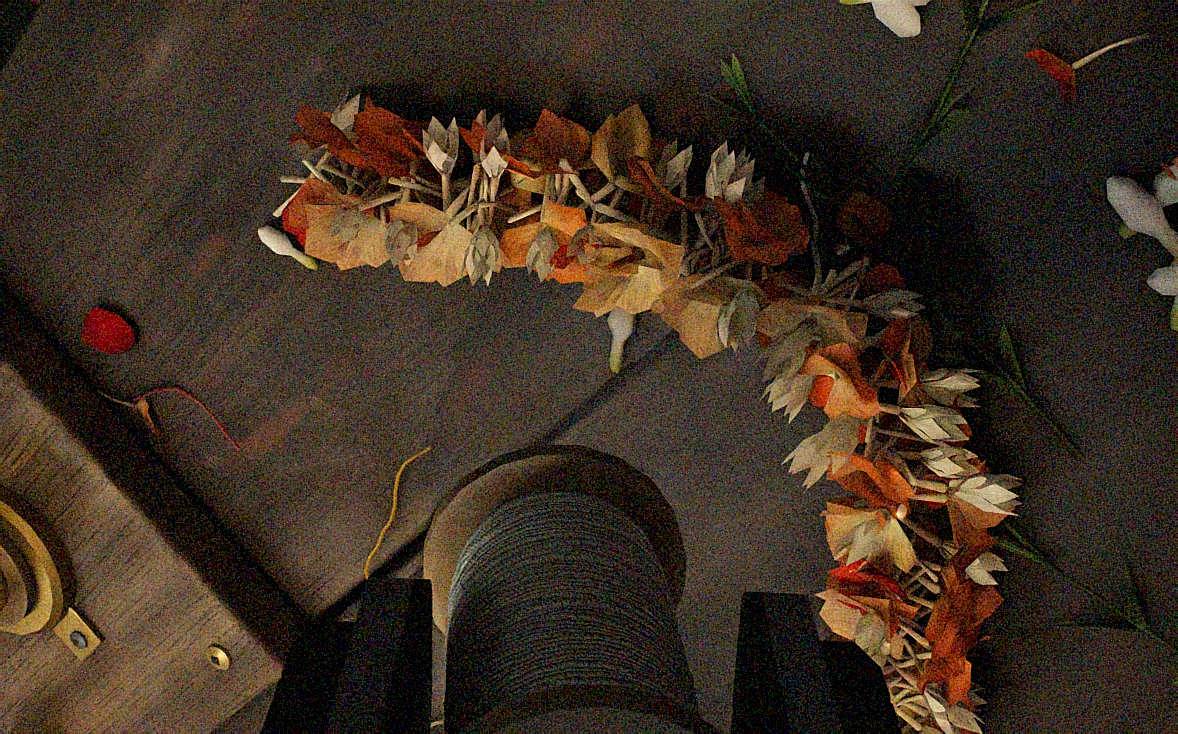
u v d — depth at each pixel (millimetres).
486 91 308
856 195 278
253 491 392
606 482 189
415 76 314
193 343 378
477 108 311
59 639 427
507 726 138
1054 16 251
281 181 311
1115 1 246
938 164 271
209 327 373
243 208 352
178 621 399
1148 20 246
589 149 292
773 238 268
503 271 326
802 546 322
